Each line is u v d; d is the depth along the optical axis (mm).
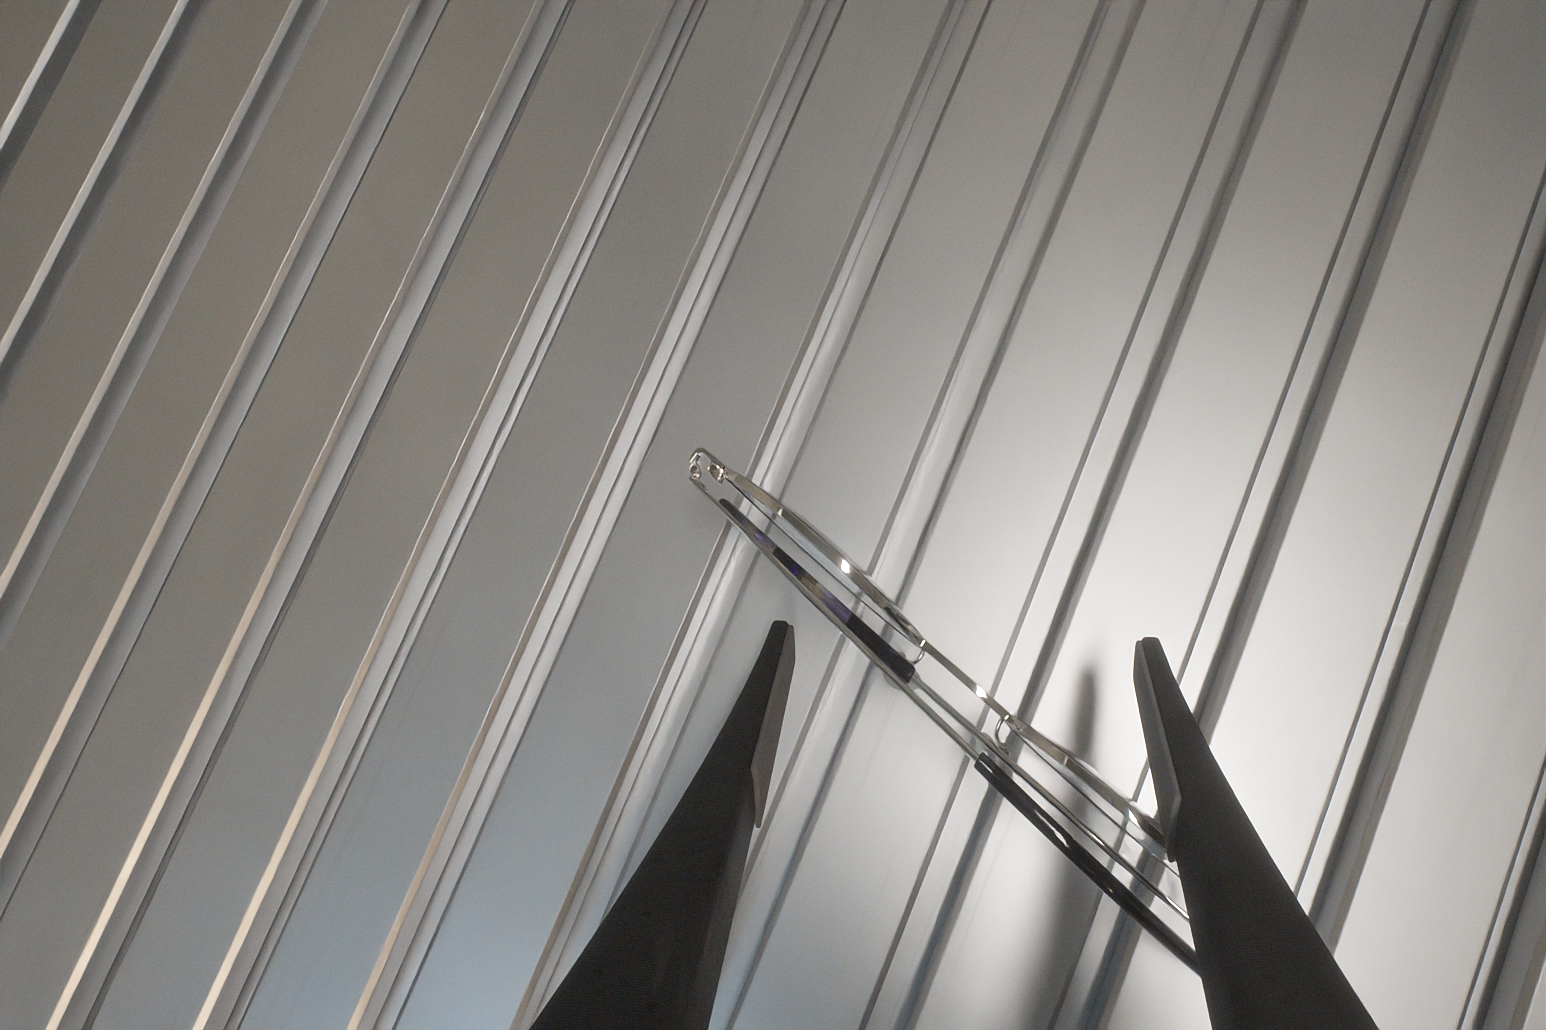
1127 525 230
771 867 241
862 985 222
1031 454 237
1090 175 246
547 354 261
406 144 279
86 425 281
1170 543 228
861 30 263
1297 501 225
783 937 226
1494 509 219
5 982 254
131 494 274
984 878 222
